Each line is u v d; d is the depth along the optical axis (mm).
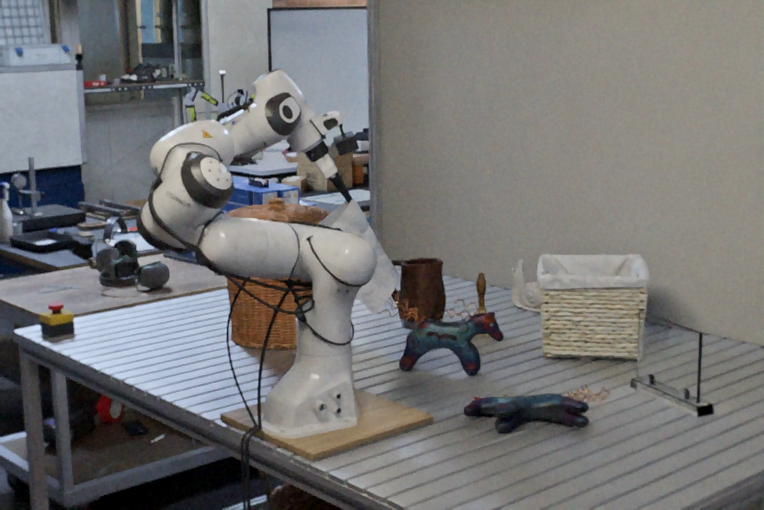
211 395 2611
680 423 2393
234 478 4524
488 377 2711
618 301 2789
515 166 3469
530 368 2775
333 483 2158
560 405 2375
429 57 3676
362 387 2652
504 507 2002
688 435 2325
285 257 2223
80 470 4117
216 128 2265
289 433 2301
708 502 2037
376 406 2478
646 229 3145
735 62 2872
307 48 8746
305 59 8783
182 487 4444
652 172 3104
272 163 7946
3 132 6815
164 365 2838
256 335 2961
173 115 9516
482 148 3560
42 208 5529
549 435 2337
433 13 3635
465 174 3630
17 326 5515
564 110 3299
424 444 2298
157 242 2170
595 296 2793
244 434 2312
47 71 6942
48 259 4676
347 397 2374
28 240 5018
